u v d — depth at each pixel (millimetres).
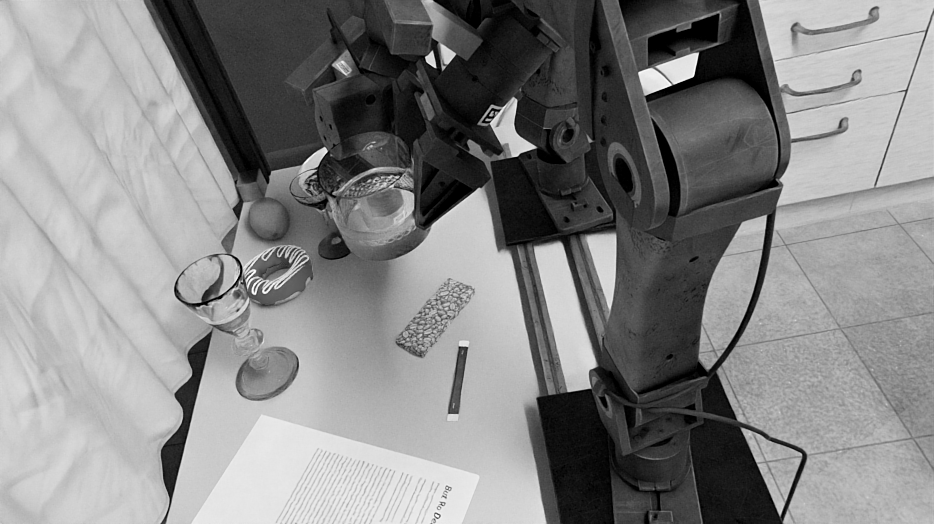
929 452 1377
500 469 691
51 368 601
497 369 781
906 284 1678
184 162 959
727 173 336
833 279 1729
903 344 1562
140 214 822
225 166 1079
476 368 787
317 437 758
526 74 570
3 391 540
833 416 1468
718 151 331
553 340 770
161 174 872
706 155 330
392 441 738
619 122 341
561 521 615
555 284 858
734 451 633
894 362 1533
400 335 826
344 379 811
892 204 1856
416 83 633
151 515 704
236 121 1048
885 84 1507
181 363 840
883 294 1669
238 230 1060
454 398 755
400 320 862
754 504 595
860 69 1475
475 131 574
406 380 793
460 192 606
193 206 937
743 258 1833
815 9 1369
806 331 1633
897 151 1644
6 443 548
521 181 977
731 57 351
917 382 1489
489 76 561
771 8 1360
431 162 561
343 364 828
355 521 679
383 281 919
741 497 601
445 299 854
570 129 848
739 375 1581
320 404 791
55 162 683
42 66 668
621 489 616
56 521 600
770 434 1465
